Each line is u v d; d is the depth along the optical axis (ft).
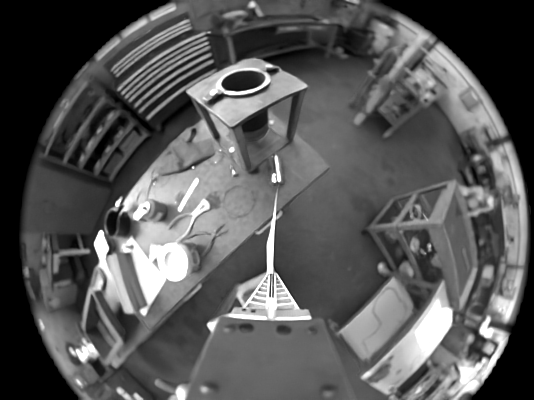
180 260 1.558
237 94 0.948
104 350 1.604
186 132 1.875
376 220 4.296
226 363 0.174
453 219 1.992
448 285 2.177
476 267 1.864
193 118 4.738
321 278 4.812
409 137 5.051
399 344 2.012
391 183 4.947
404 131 5.046
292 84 0.997
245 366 0.174
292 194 1.973
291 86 0.996
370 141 4.946
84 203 3.170
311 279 4.802
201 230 1.932
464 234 2.014
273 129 1.951
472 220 3.437
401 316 3.888
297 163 1.981
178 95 3.656
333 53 4.928
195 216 1.913
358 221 4.874
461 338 2.907
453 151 5.270
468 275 2.024
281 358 0.193
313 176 1.985
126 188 4.612
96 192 3.586
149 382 4.441
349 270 4.845
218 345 0.209
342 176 4.877
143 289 1.882
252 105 0.982
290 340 0.233
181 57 2.139
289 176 1.975
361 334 3.832
